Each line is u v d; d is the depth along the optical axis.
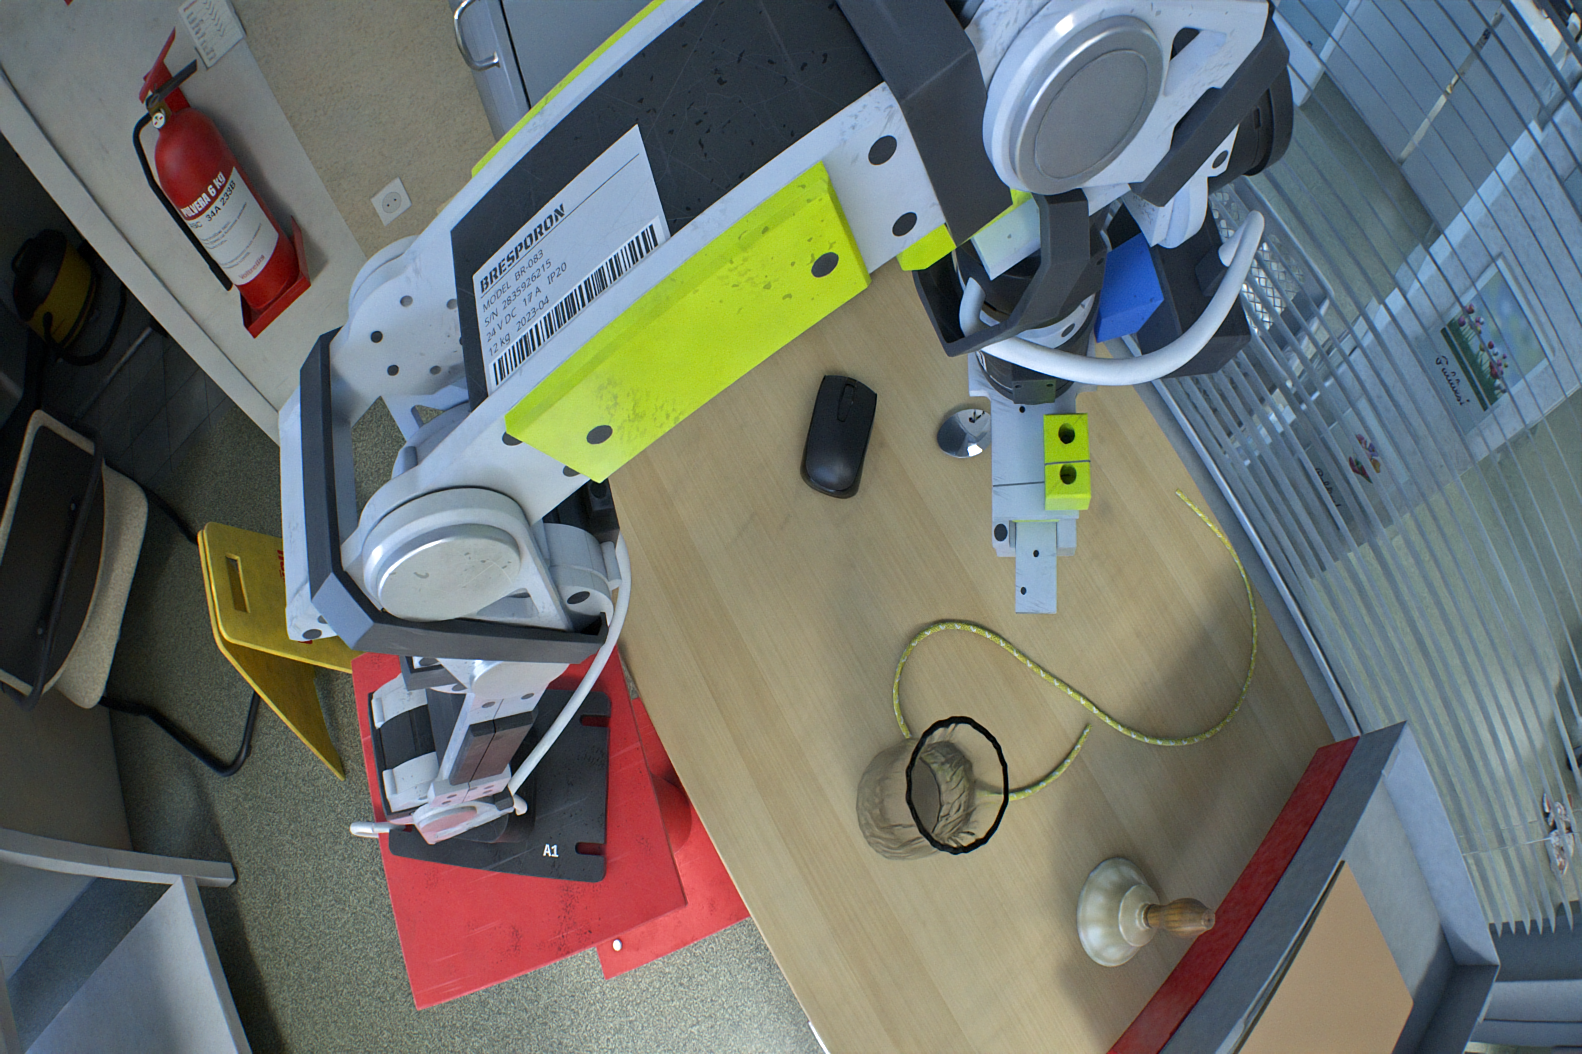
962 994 0.538
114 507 1.115
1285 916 0.398
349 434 0.198
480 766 0.343
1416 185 2.139
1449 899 0.399
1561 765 1.409
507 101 0.905
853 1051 0.523
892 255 0.161
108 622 1.064
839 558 0.650
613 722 0.566
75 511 0.902
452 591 0.173
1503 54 1.467
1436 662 1.535
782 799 0.586
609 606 0.258
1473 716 1.481
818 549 0.652
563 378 0.140
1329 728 0.604
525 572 0.190
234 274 1.071
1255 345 0.572
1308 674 0.662
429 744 0.376
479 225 0.162
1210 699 0.614
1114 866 0.560
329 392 0.173
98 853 0.854
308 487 0.167
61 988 1.111
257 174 1.103
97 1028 0.935
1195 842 0.573
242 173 0.999
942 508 0.667
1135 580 0.650
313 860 1.342
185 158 0.846
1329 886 0.427
